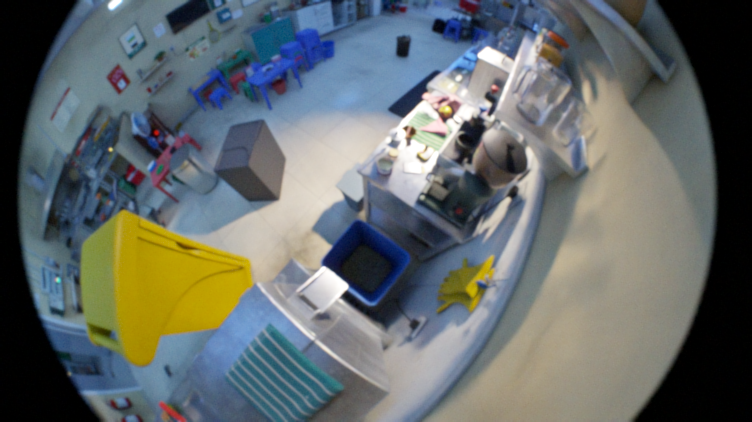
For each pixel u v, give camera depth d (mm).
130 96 1374
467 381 213
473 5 2879
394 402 298
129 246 432
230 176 1395
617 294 77
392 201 1241
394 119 2291
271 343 315
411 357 450
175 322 554
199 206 1838
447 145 919
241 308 350
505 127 659
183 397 382
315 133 2215
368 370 333
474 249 656
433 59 3022
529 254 325
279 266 1588
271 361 297
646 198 74
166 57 1600
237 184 1519
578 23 267
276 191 1786
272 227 1742
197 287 844
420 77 2716
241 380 264
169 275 647
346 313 753
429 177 955
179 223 1743
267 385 268
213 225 1743
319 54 2913
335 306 745
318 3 2768
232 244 1662
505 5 2780
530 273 284
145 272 492
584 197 222
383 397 271
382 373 354
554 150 282
